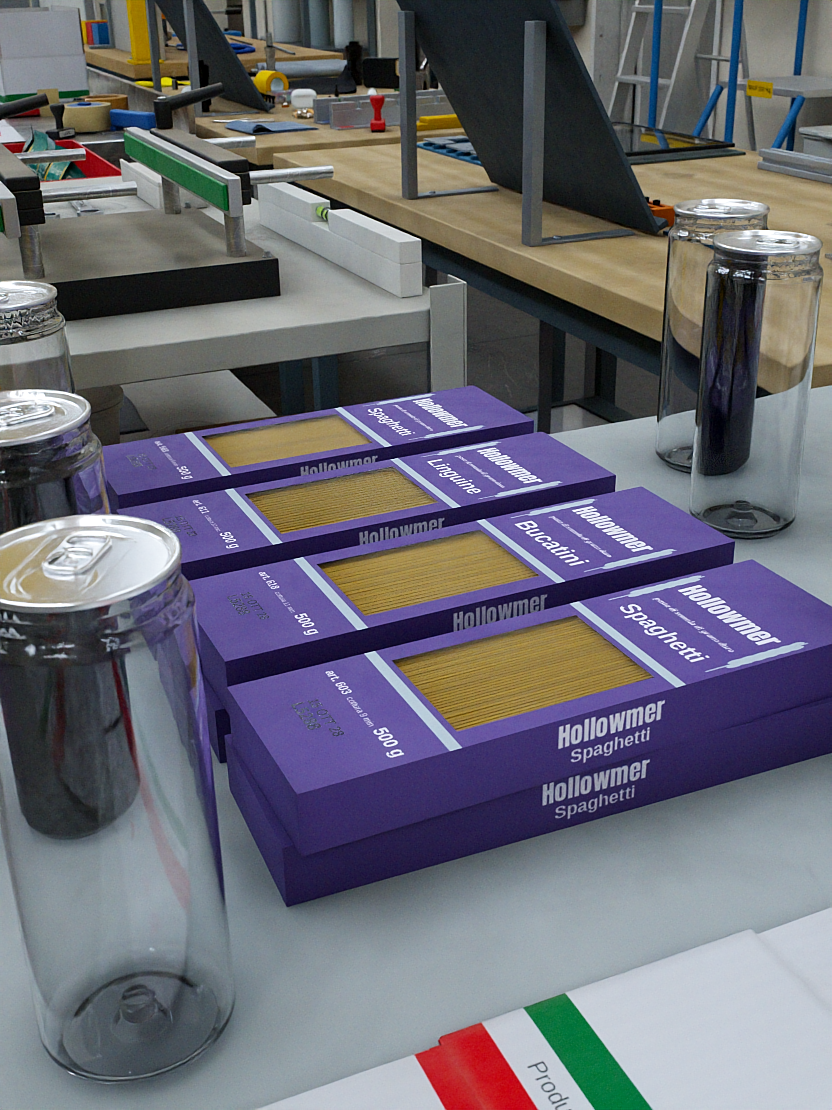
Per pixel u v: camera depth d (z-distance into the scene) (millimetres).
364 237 1206
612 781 536
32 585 358
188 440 810
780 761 571
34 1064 427
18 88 2955
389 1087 406
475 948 473
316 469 778
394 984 457
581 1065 413
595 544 657
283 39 9000
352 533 682
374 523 687
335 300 1153
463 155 2258
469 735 499
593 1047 419
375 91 2969
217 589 619
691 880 505
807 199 1835
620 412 2630
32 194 1071
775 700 557
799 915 485
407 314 1114
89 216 1366
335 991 454
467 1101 401
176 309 1135
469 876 509
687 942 473
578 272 1452
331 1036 436
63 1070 425
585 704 518
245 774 527
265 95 3069
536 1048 420
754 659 548
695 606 593
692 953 458
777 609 589
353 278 1229
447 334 1132
